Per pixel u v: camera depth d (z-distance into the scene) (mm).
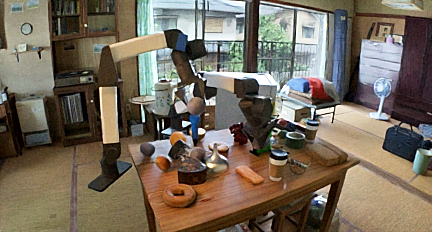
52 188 1820
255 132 905
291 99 3517
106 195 1817
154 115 2419
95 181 811
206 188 827
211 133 1284
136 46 748
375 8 4177
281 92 3896
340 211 1664
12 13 2139
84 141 2636
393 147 2471
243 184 852
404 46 3357
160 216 683
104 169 823
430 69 3020
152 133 2858
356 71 4903
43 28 2376
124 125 2811
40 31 2370
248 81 847
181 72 827
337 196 1080
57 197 1718
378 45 3940
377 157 2453
